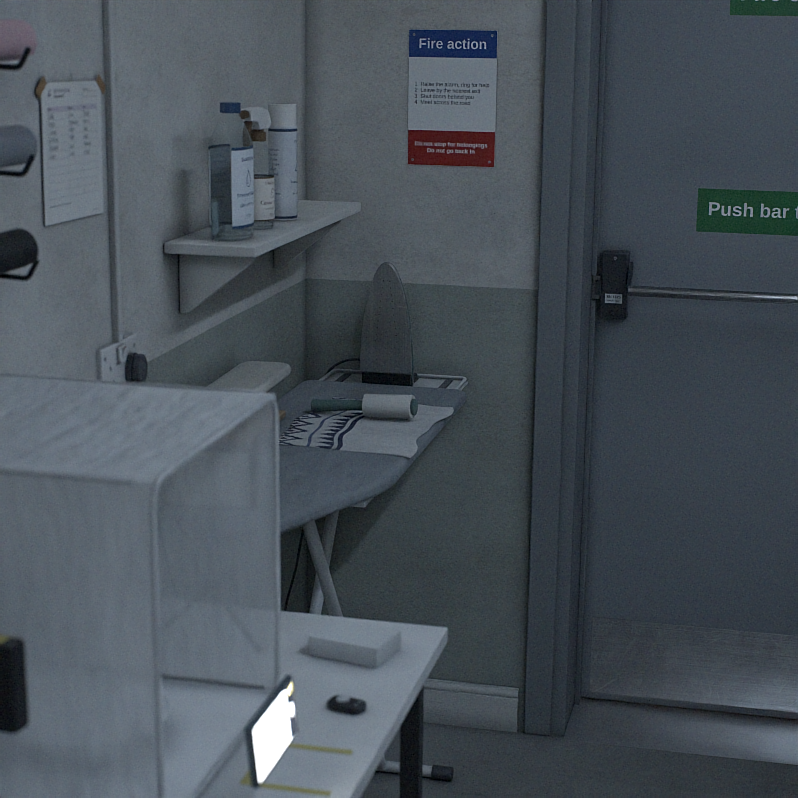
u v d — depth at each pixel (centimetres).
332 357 372.8
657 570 387.3
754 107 357.0
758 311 367.2
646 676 394.1
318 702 212.4
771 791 353.4
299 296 365.8
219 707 209.7
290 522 259.2
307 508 263.6
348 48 355.2
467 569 377.0
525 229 355.1
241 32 315.2
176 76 283.3
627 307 372.5
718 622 386.6
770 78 354.8
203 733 202.0
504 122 350.7
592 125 354.6
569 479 365.5
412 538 378.5
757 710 389.4
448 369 366.8
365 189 361.7
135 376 267.2
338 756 196.9
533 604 373.1
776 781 358.1
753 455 375.2
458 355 365.5
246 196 284.4
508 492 370.2
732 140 359.8
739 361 370.9
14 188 226.2
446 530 376.0
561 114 345.5
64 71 239.3
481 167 354.3
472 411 367.8
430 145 355.6
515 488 369.6
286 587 370.8
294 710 183.7
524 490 369.2
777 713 388.4
